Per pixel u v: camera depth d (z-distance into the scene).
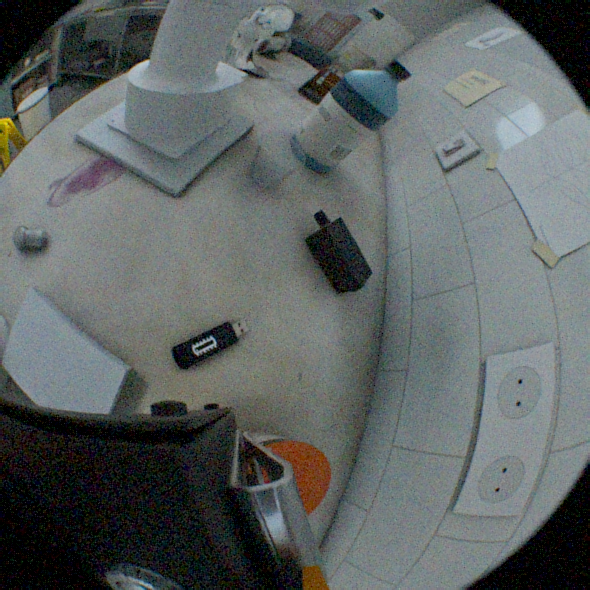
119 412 0.127
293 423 0.203
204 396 0.170
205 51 0.110
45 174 0.116
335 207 0.326
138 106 0.134
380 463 0.198
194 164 0.209
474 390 0.152
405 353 0.257
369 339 0.290
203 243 0.207
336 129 0.245
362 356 0.275
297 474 0.131
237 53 0.271
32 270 0.105
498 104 0.170
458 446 0.133
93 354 0.113
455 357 0.191
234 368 0.191
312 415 0.217
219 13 0.070
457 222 0.251
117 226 0.164
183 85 0.137
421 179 0.352
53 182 0.123
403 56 0.715
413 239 0.326
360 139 0.257
